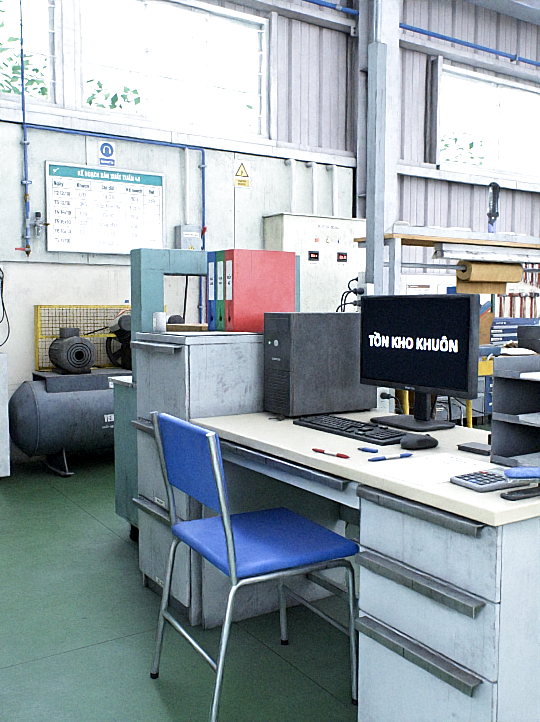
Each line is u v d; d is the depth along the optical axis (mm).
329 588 2619
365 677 1742
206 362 2491
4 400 4522
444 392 2195
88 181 5196
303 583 2723
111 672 2217
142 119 5493
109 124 5246
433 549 1531
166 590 2178
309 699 2068
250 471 2559
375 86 3243
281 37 6225
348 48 6605
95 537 3500
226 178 5816
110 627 2525
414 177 7167
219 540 2022
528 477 1453
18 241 4980
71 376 4741
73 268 5229
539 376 1712
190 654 2332
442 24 7222
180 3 5604
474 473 1594
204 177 5652
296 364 2434
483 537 1414
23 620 2579
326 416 2358
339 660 2295
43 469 4936
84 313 5297
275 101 6065
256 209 5987
